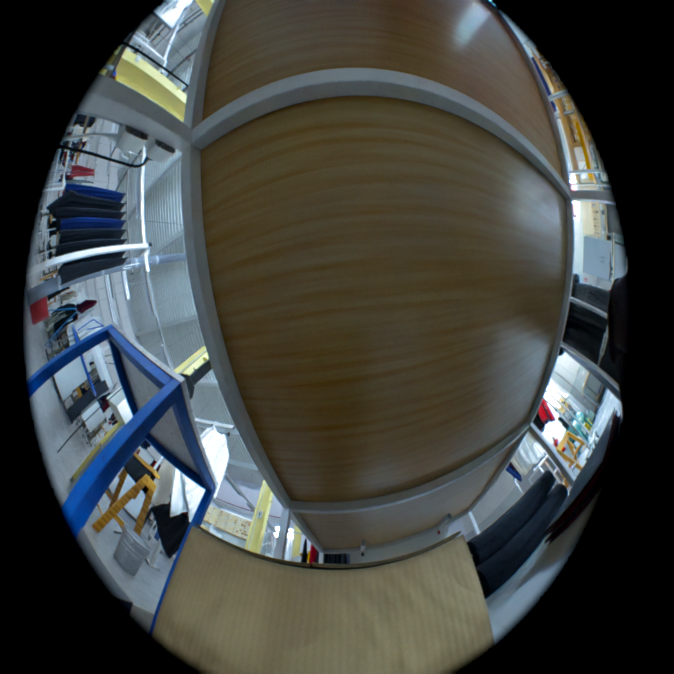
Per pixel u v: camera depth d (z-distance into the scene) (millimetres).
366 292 320
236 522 2676
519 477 1011
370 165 249
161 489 822
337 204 275
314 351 359
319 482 522
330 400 396
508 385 385
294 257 306
